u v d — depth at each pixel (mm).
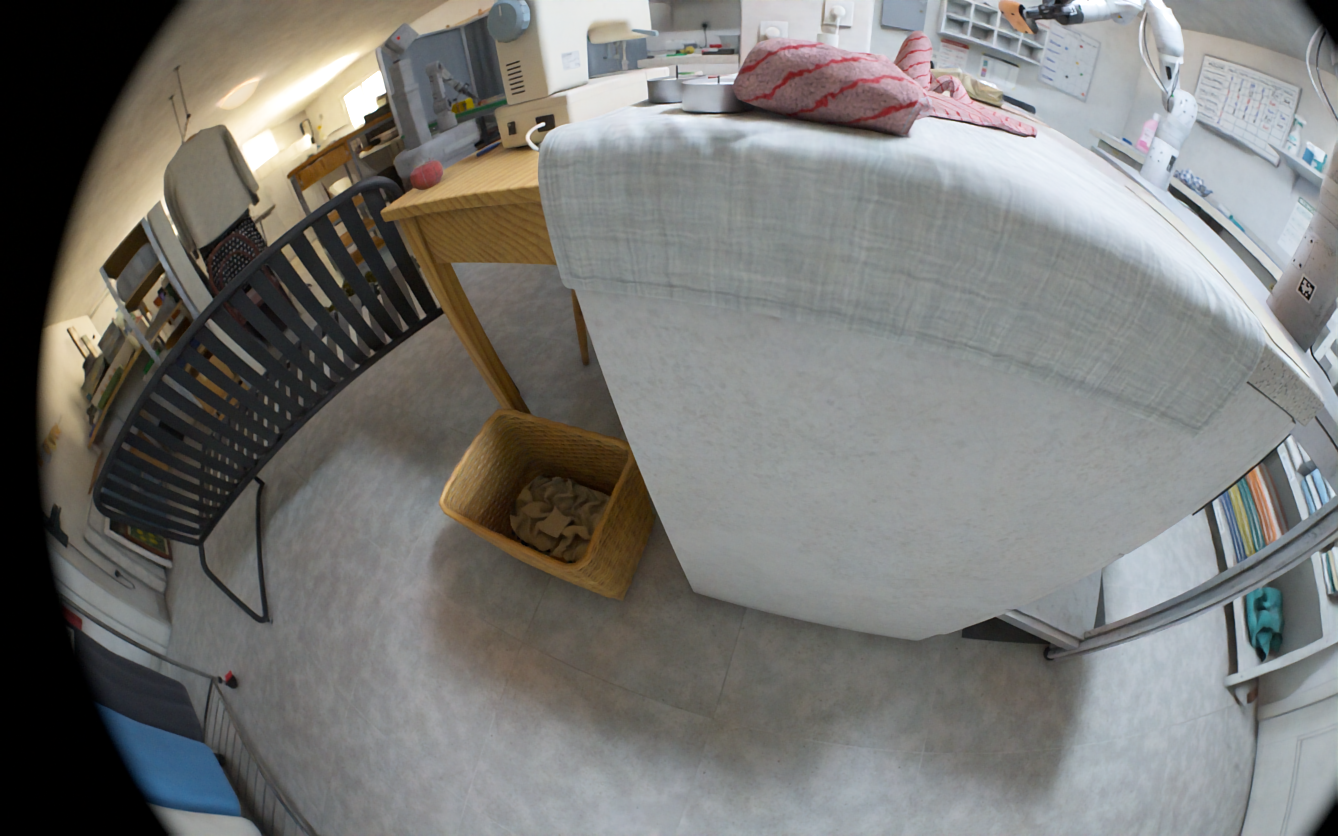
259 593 625
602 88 494
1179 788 309
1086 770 476
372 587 749
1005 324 146
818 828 511
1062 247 113
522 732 606
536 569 839
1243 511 641
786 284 166
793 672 723
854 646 752
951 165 115
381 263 625
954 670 700
